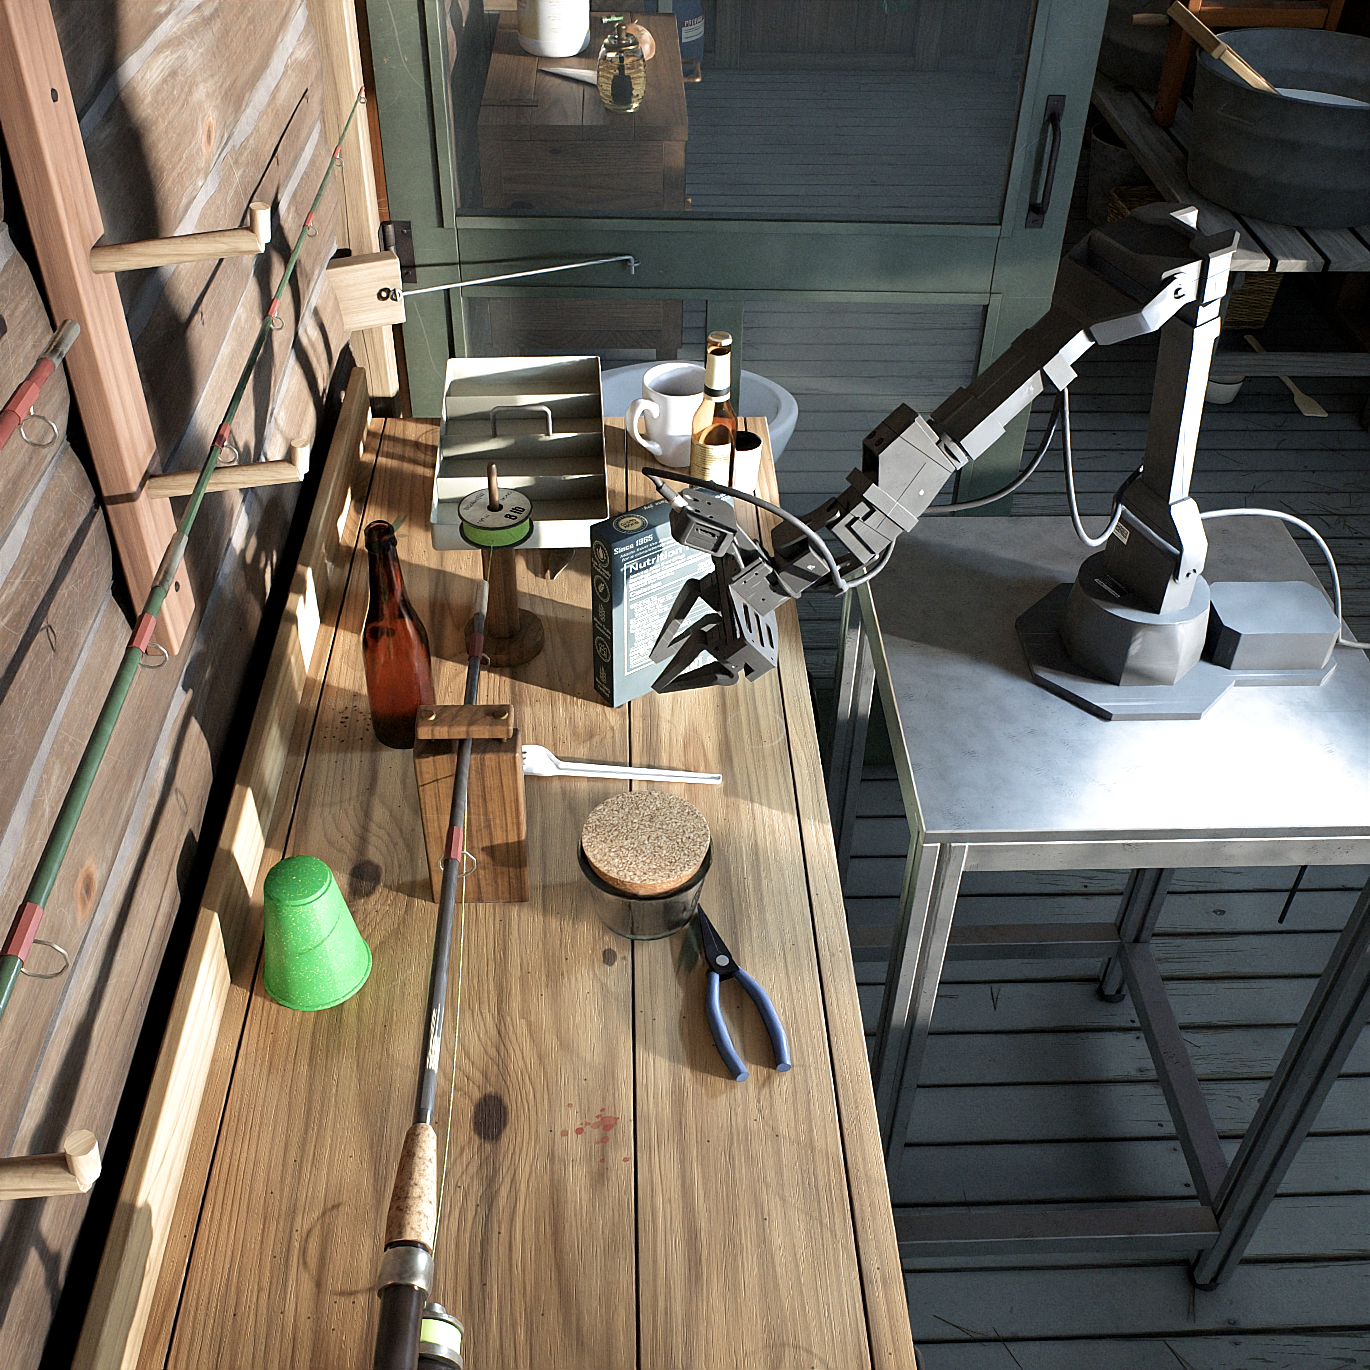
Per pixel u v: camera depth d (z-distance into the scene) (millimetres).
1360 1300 1786
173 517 1021
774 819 1282
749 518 1644
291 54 1547
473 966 1152
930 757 1308
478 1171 1014
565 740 1355
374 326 1808
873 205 4390
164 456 1104
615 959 1160
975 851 1258
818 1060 1090
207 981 1069
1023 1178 1907
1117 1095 2007
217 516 1223
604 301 2943
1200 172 3272
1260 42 3381
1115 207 3971
